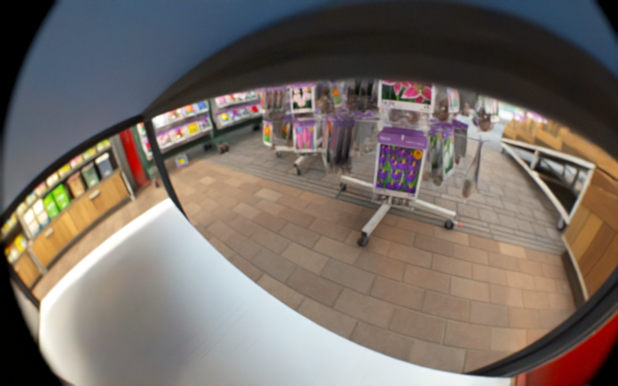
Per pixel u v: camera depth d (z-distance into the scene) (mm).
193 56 123
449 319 473
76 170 653
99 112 128
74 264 416
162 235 557
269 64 113
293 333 320
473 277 593
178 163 1869
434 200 1113
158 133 1451
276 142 2298
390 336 467
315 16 81
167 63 110
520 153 2034
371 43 85
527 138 1218
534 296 388
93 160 838
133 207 1118
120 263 392
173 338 251
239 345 282
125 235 524
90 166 739
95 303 207
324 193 1234
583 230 296
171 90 228
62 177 460
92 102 77
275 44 103
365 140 1013
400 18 62
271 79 119
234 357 255
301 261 772
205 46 108
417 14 57
